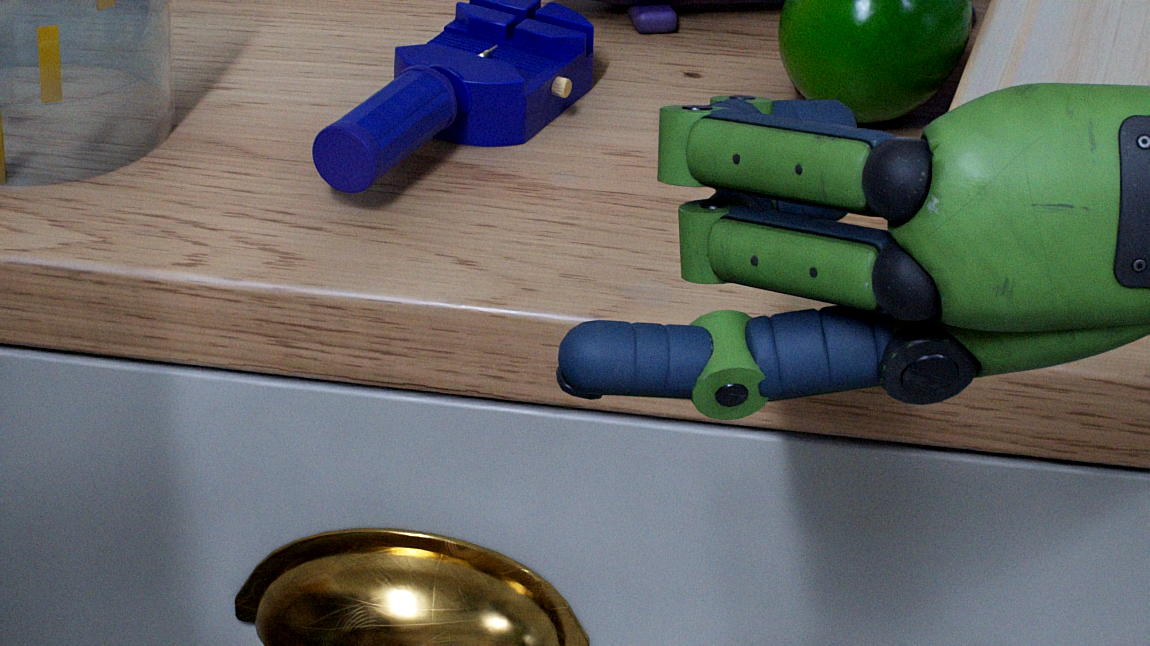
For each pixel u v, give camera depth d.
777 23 0.854
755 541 0.722
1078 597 0.717
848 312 0.547
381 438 0.722
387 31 0.838
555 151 0.771
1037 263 0.511
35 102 0.730
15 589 0.771
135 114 0.751
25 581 0.769
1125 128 0.507
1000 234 0.509
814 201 0.533
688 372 0.544
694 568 0.730
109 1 0.724
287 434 0.726
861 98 0.770
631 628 0.744
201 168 0.755
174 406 0.727
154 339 0.716
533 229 0.731
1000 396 0.686
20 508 0.754
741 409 0.551
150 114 0.784
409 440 0.721
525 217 0.737
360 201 0.742
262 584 0.753
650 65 0.823
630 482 0.718
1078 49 0.777
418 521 0.735
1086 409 0.684
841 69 0.764
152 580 0.761
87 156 0.760
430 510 0.733
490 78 0.763
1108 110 0.510
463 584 0.732
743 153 0.544
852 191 0.521
